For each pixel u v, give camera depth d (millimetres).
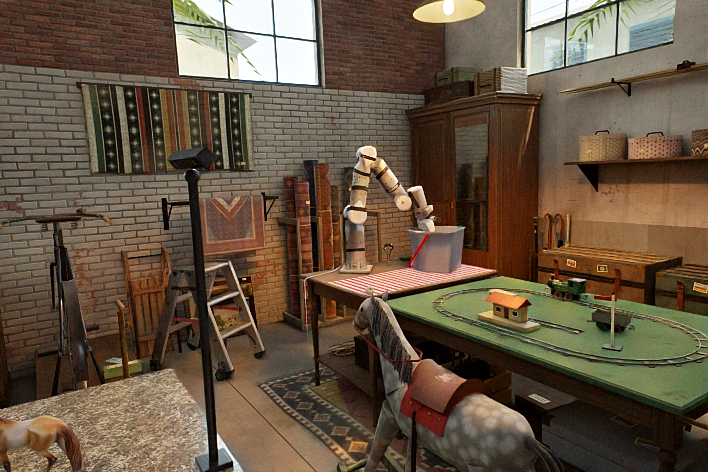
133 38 3923
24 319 3688
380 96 5234
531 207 4752
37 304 3723
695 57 3617
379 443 1822
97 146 3825
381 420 1793
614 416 2104
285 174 4714
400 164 5455
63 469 1005
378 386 2808
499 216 4518
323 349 3992
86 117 3773
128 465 1004
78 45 3731
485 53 5184
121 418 1201
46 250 3724
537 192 4781
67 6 3678
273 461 2475
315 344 3267
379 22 5153
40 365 3384
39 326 3742
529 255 4648
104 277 3947
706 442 1901
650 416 1495
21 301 3671
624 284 3511
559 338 1931
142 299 4023
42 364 3400
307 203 4433
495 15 5033
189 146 4192
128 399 1301
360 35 5039
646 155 3611
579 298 2403
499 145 4439
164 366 3785
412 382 1675
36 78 3608
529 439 1363
